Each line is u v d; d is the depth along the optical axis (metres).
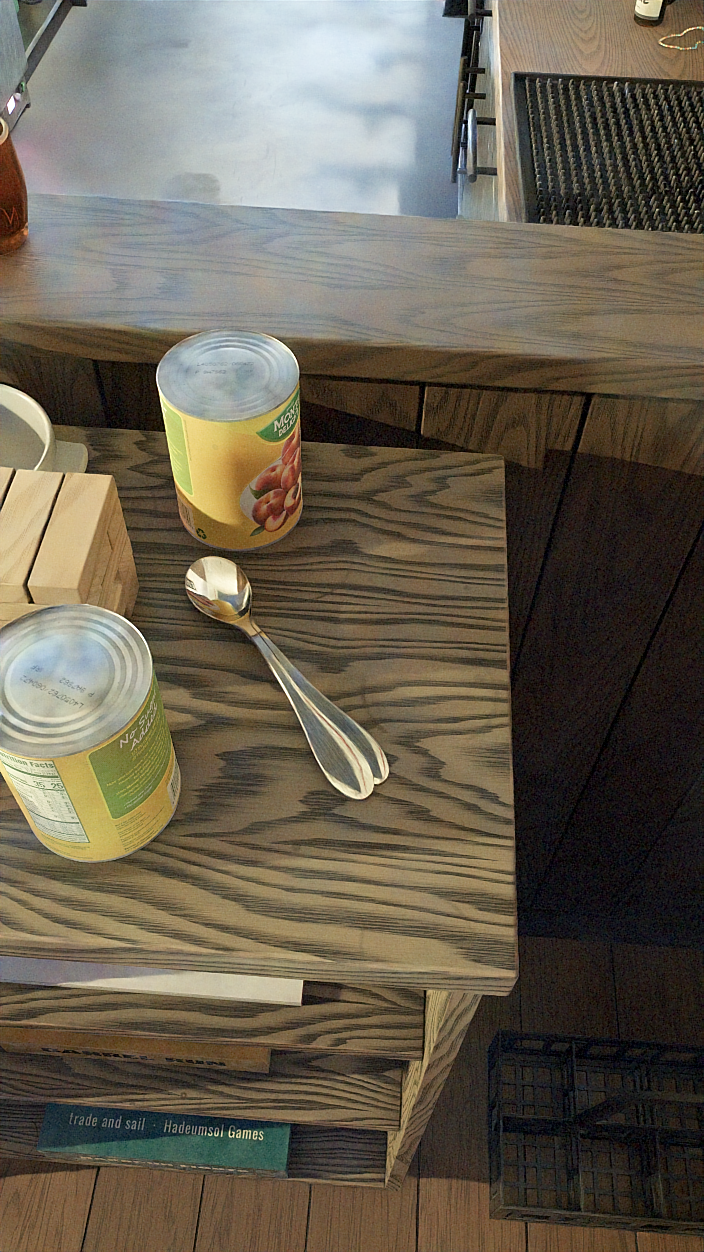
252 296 0.650
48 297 0.644
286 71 3.128
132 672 0.407
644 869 1.257
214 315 0.637
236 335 0.544
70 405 0.700
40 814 0.429
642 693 0.939
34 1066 0.966
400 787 0.491
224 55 3.185
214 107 2.974
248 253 0.680
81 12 3.353
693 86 1.102
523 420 0.681
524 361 0.627
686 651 0.881
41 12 3.047
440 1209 1.248
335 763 0.492
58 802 0.414
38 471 0.493
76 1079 0.960
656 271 0.680
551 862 1.264
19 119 2.899
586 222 0.946
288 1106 0.950
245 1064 0.938
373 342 0.626
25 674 0.405
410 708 0.519
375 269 0.673
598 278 0.673
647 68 1.157
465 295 0.657
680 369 0.623
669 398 0.658
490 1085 1.318
